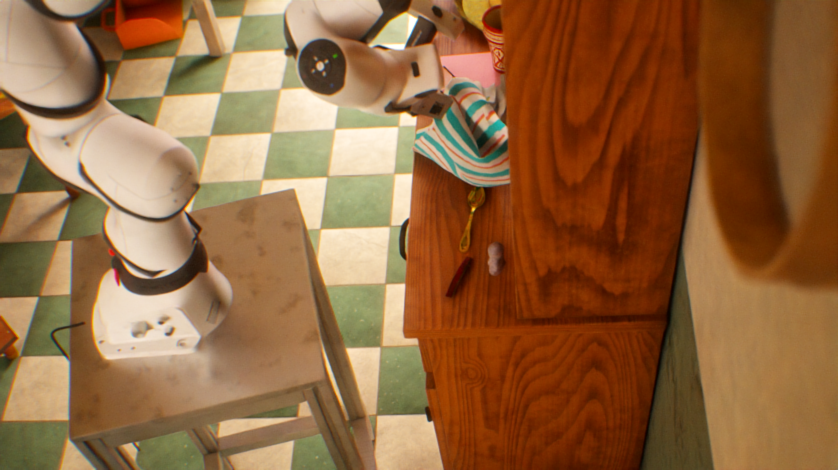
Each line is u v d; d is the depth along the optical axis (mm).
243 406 1366
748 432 944
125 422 1322
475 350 1531
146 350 1383
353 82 1161
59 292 2544
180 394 1349
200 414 1352
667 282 1398
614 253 1337
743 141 581
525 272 1366
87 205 2731
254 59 3099
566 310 1448
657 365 1636
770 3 572
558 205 1250
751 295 917
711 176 570
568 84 1078
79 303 1446
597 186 1222
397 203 2714
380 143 2855
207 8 2947
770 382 851
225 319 1426
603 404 1691
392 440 2276
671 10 996
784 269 434
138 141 1111
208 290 1383
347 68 1147
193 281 1345
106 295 1358
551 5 986
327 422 1471
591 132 1142
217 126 2915
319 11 1182
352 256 2605
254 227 1531
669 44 1034
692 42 1032
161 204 1124
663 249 1333
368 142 2858
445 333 1461
